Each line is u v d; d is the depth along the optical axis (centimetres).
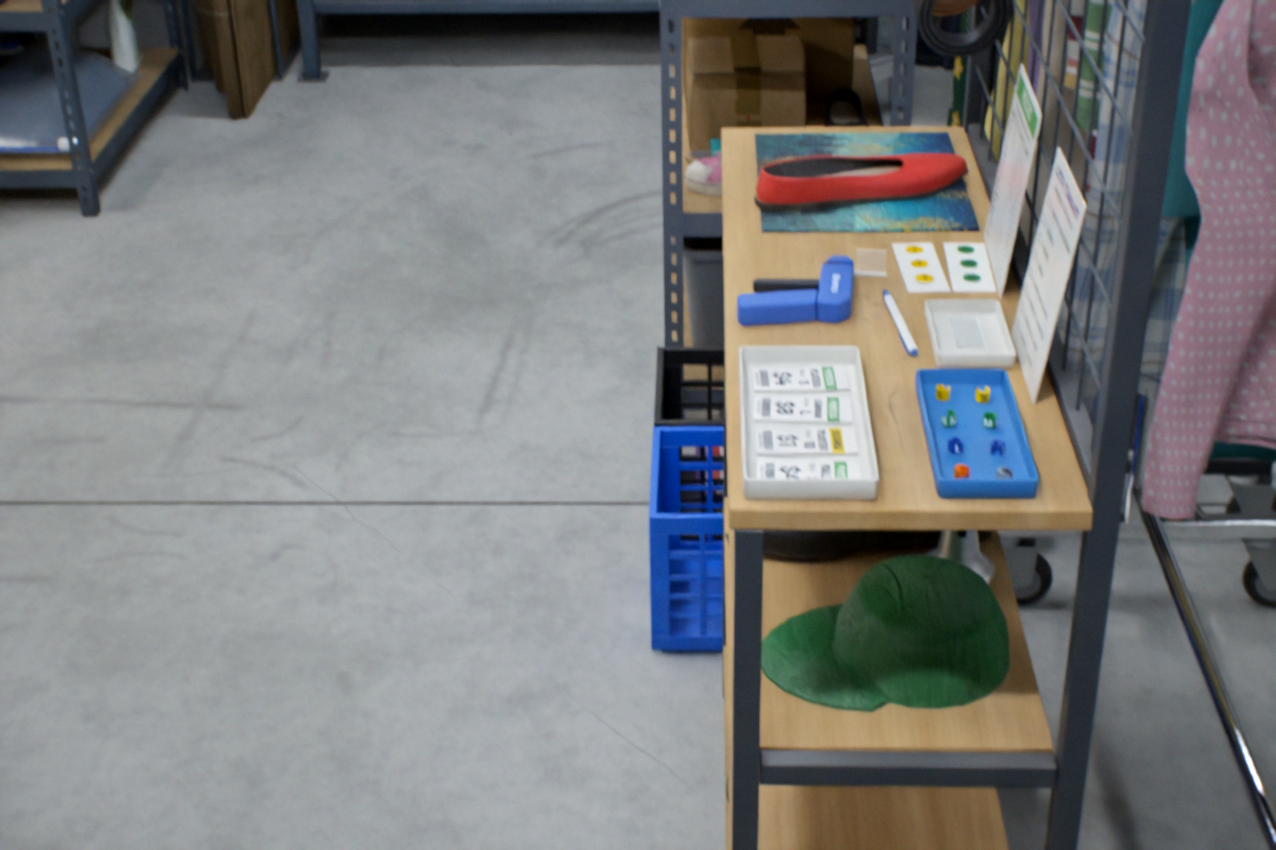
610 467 334.0
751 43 348.4
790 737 172.0
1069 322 169.9
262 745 267.9
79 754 267.0
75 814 255.9
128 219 436.1
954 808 201.2
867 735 172.0
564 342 377.3
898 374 175.0
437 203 441.7
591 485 328.7
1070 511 153.9
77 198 447.7
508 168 460.3
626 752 265.0
